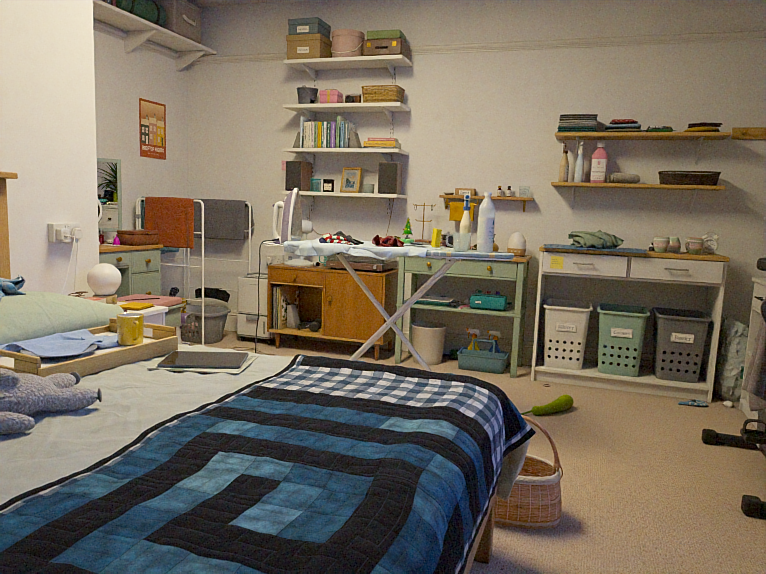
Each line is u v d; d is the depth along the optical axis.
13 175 2.353
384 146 4.269
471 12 4.183
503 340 4.366
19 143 2.505
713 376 3.578
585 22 3.961
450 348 4.490
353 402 1.551
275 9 4.641
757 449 2.888
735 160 3.781
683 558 1.936
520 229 4.248
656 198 3.949
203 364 1.841
